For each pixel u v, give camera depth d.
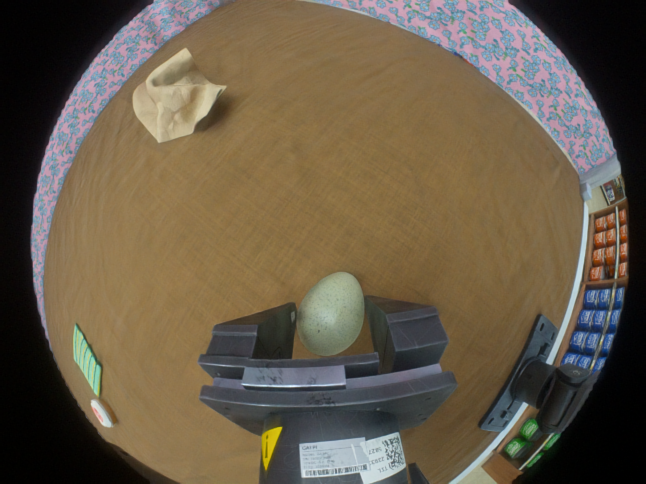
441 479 0.181
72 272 0.215
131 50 0.216
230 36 0.284
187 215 0.232
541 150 0.260
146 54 0.273
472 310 0.222
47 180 0.162
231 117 0.252
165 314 0.215
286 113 0.252
